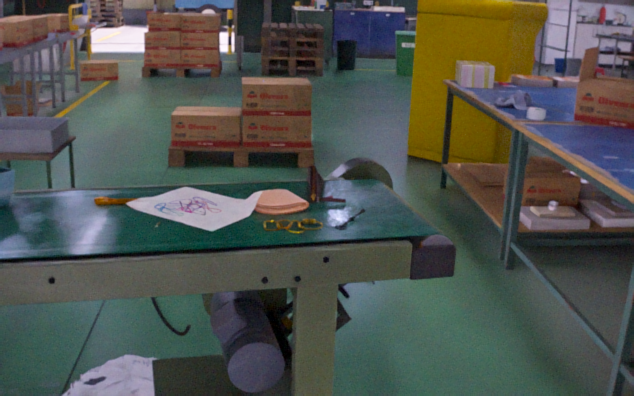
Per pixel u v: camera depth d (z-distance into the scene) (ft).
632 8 44.700
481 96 13.622
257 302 6.300
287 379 6.024
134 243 4.847
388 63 40.540
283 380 6.017
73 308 9.912
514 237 11.615
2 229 5.003
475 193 14.008
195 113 17.619
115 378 7.193
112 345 8.967
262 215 5.508
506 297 10.751
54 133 10.555
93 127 21.648
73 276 4.508
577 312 9.096
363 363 8.788
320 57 33.851
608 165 8.668
